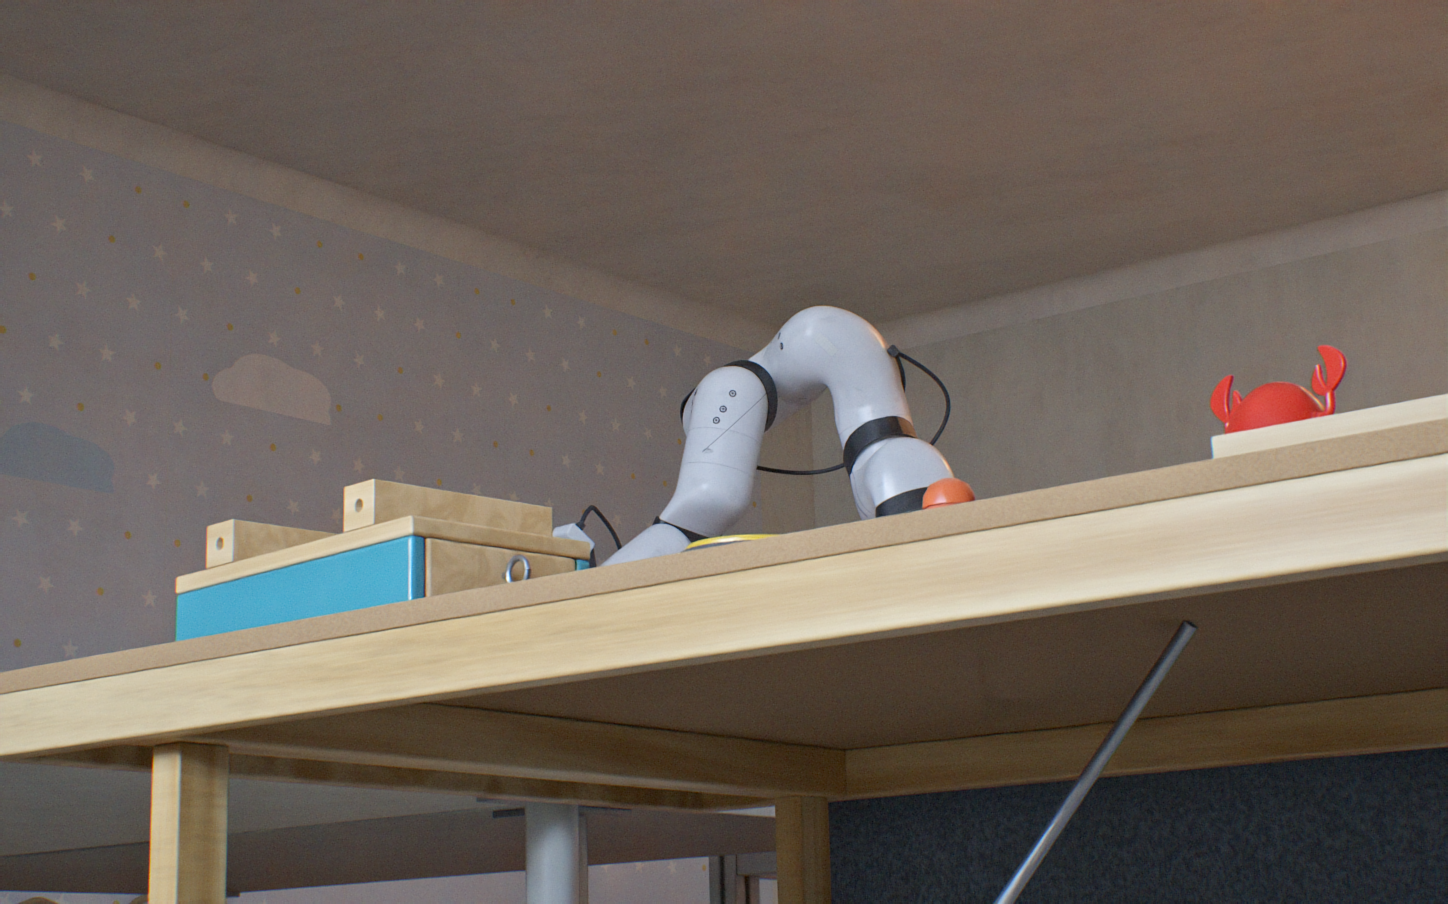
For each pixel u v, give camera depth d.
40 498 5.054
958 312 6.936
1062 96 5.344
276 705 1.163
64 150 5.247
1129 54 5.118
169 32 4.880
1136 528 0.883
